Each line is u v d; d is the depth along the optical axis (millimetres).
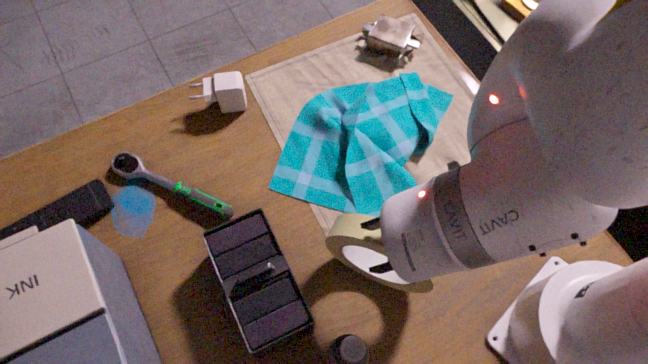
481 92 328
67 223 421
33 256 408
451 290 525
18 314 387
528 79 261
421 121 582
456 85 638
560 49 240
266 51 662
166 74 1581
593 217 297
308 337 505
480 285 528
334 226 471
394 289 526
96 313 395
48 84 1563
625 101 199
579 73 221
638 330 344
